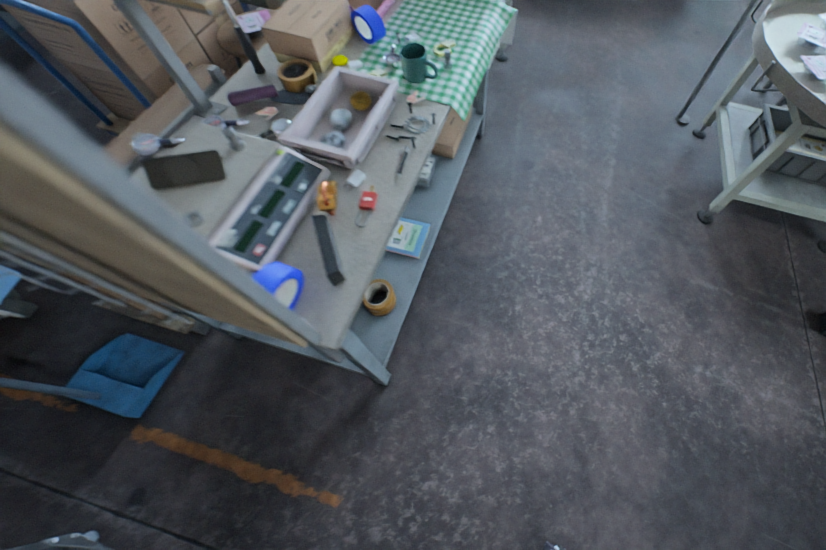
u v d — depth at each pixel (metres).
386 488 1.304
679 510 1.326
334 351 0.898
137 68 1.517
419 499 1.294
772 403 1.538
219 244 0.827
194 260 0.437
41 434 1.320
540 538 1.260
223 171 0.880
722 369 1.598
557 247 1.862
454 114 1.921
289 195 0.937
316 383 1.465
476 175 2.071
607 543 1.264
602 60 2.716
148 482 1.269
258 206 0.894
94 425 1.344
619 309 1.711
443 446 1.381
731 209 2.064
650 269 1.831
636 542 1.271
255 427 1.374
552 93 2.484
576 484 1.347
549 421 1.449
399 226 1.628
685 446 1.434
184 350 1.496
